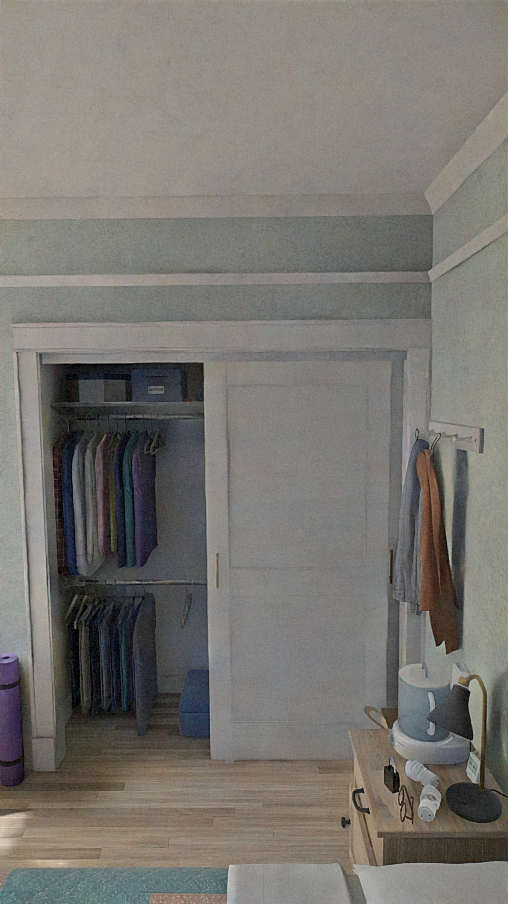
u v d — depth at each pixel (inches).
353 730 82.01
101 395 120.74
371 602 110.43
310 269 102.85
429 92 66.39
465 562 87.44
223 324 102.57
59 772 111.36
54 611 111.58
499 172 74.10
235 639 111.80
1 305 103.84
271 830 95.93
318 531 109.53
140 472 116.33
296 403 107.09
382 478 107.98
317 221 102.00
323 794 104.51
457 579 91.03
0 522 107.89
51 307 103.82
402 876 52.03
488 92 66.51
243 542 109.84
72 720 129.35
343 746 113.44
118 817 99.24
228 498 108.68
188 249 102.63
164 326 103.35
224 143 79.20
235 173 89.82
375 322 102.35
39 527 107.26
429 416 104.32
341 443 107.79
